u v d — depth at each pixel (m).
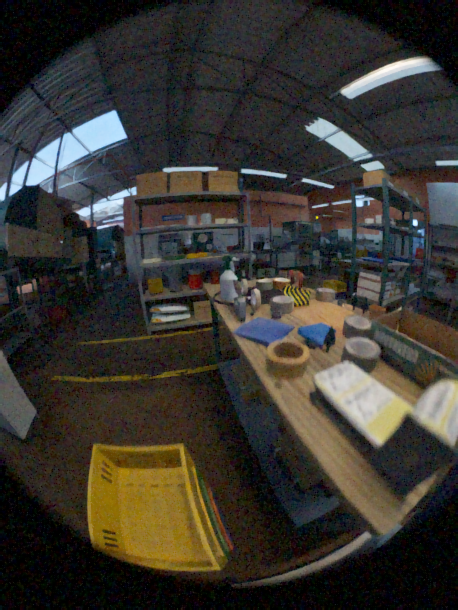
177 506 0.240
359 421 0.205
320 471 0.171
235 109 4.265
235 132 5.798
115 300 3.765
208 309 2.530
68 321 2.495
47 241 2.428
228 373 1.275
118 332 2.275
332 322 0.641
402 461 0.093
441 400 0.107
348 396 0.262
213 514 0.278
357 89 0.694
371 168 5.796
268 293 1.026
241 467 0.708
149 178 1.803
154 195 1.860
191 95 3.463
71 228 3.672
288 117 4.343
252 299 0.853
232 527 0.323
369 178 1.383
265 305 0.860
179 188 1.962
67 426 0.675
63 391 0.995
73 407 0.878
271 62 1.961
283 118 4.371
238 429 0.989
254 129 5.475
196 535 0.147
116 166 6.608
